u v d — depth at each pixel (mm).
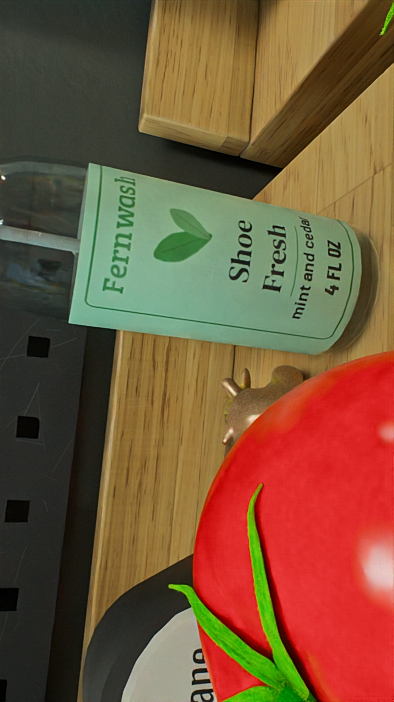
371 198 149
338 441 51
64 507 221
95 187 114
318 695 57
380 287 140
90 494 245
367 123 156
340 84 209
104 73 271
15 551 213
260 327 133
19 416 238
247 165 293
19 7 260
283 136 250
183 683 120
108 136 268
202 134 255
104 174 118
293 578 50
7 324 222
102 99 269
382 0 166
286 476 54
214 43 258
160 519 222
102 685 119
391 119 144
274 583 53
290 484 53
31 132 255
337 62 196
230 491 64
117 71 273
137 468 222
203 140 260
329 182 174
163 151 277
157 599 133
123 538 216
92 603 211
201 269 120
